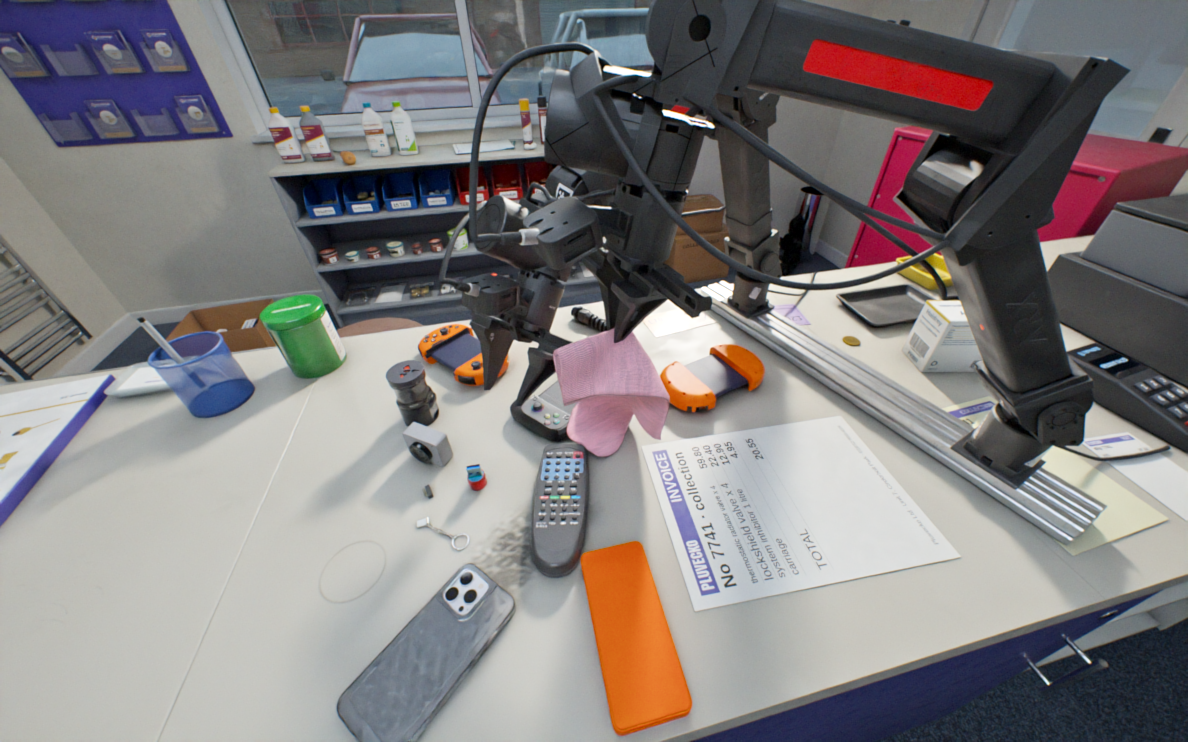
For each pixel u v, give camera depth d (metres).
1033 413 0.434
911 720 0.879
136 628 0.420
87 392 0.668
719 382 0.649
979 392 0.656
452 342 0.750
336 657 0.397
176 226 2.337
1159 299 0.665
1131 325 0.700
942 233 0.339
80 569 0.467
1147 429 0.587
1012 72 0.269
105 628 0.420
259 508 0.523
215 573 0.461
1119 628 1.130
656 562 0.461
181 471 0.568
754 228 0.653
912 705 0.737
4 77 1.866
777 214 3.133
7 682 0.387
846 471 0.546
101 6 1.801
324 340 0.696
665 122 0.295
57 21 1.798
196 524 0.507
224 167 2.230
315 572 0.459
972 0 1.979
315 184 2.284
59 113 1.964
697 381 0.636
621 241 0.348
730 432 0.601
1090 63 0.251
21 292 1.950
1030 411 0.433
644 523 0.497
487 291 0.416
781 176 2.962
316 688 0.379
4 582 0.457
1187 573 0.442
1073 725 1.069
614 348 0.434
